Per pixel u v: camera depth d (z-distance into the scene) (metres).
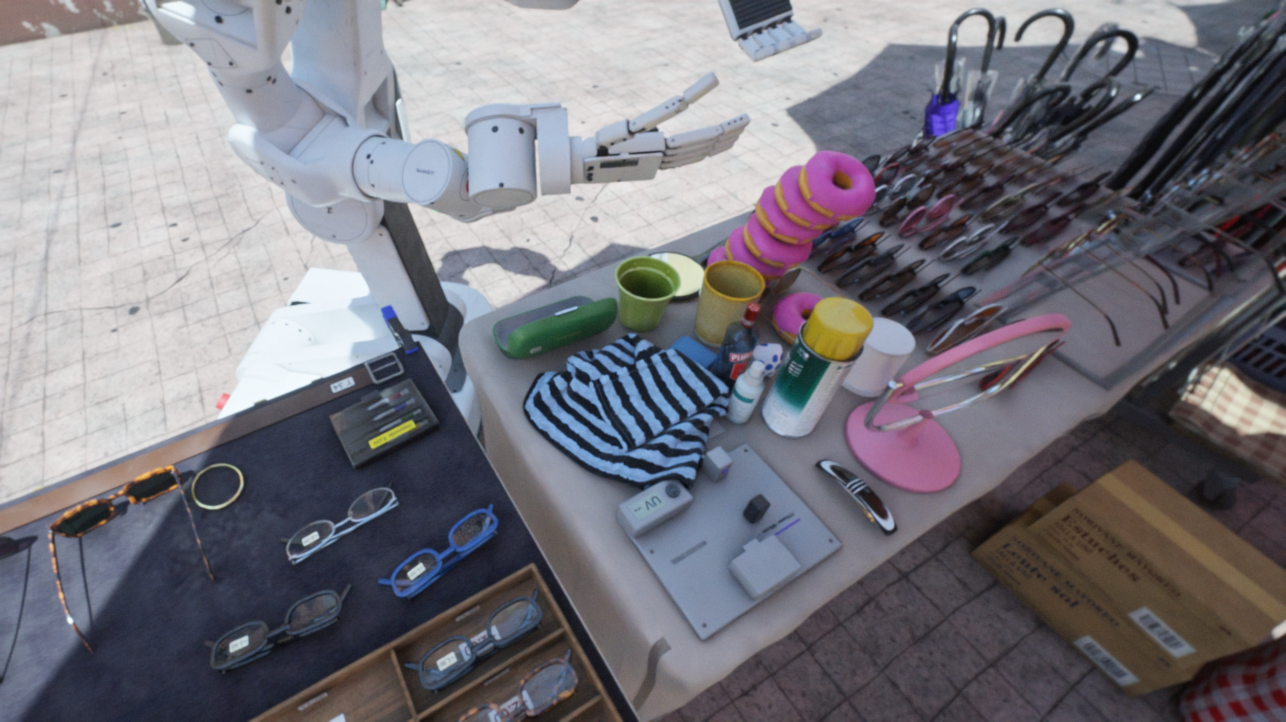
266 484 0.719
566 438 0.751
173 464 0.739
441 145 0.656
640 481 0.692
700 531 0.658
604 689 0.540
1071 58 3.286
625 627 0.689
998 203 1.023
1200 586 1.044
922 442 0.724
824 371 0.655
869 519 0.673
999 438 0.745
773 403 0.740
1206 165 1.364
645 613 0.609
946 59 1.434
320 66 0.831
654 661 0.615
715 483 0.698
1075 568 1.202
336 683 0.559
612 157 0.605
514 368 0.838
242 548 0.664
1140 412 1.488
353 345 1.270
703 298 0.812
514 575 0.611
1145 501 1.155
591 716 0.544
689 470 0.678
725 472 0.685
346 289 1.517
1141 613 1.117
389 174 0.699
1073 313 0.894
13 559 0.660
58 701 0.564
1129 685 1.179
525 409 0.778
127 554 0.662
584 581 0.863
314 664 0.582
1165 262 0.970
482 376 0.836
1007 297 0.920
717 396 0.744
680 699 0.692
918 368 0.586
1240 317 1.272
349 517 0.668
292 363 1.313
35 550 0.667
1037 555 1.248
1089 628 1.208
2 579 0.645
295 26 0.650
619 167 0.631
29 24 3.658
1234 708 1.065
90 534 0.679
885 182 1.134
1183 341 0.856
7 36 3.644
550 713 0.546
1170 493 1.166
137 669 0.582
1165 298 0.826
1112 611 1.159
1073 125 1.304
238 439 0.764
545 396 0.771
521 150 0.626
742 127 0.604
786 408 0.721
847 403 0.786
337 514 0.691
